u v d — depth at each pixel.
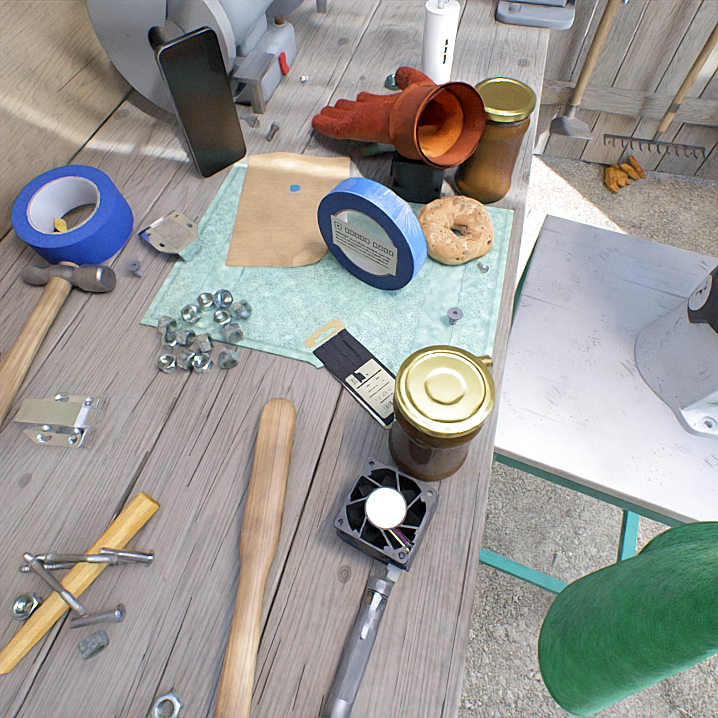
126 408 0.456
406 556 0.336
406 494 0.370
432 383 0.328
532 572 0.993
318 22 0.825
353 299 0.513
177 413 0.452
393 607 0.366
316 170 0.620
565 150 1.912
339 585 0.374
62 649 0.356
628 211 1.808
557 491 1.278
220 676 0.345
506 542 1.215
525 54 0.760
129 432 0.444
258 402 0.457
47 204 0.553
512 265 0.538
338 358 0.472
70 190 0.560
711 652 0.251
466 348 0.479
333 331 0.492
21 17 0.540
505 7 0.811
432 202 0.547
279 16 0.709
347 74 0.741
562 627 0.358
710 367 0.471
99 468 0.426
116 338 0.498
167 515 0.404
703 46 1.504
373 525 0.347
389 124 0.507
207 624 0.362
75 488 0.418
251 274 0.533
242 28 0.615
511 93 0.501
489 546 1.211
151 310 0.511
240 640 0.324
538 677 1.069
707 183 1.878
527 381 0.549
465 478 0.416
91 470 0.426
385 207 0.419
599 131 1.813
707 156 1.791
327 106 0.660
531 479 1.296
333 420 0.446
